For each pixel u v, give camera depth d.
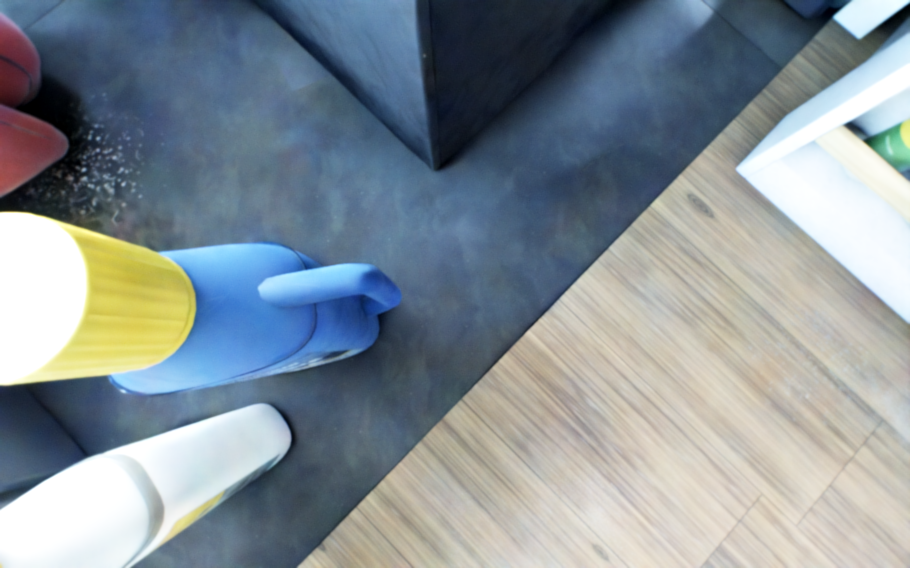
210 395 0.389
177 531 0.239
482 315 0.404
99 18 0.436
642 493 0.386
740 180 0.429
